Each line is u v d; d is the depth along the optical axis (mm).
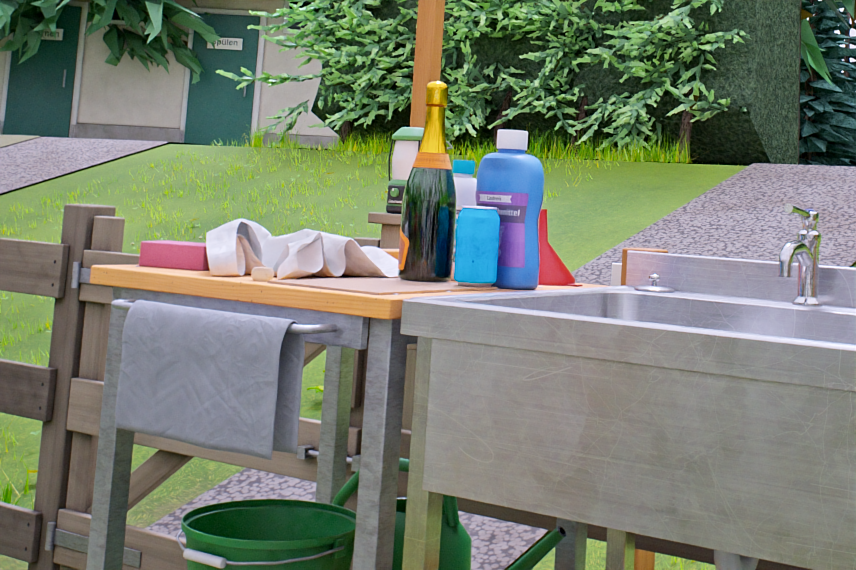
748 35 7617
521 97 8385
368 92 8710
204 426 1916
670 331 1635
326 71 8643
